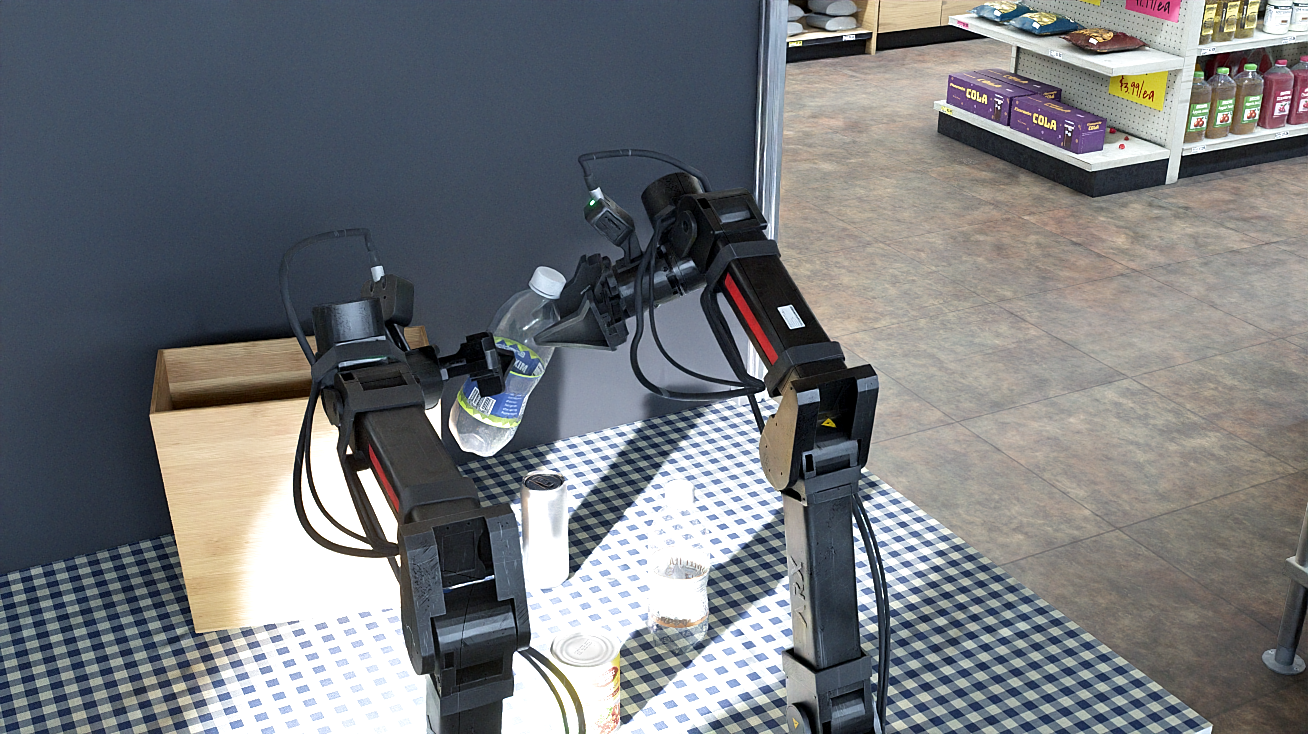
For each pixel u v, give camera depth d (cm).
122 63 174.0
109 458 191.4
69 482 190.1
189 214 184.5
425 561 107.9
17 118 170.7
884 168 599.6
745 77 215.9
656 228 151.0
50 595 186.1
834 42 760.5
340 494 174.8
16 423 183.9
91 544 194.7
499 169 202.6
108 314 184.3
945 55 774.3
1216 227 539.6
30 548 190.9
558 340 151.8
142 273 184.5
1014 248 518.5
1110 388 418.5
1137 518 354.7
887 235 529.3
